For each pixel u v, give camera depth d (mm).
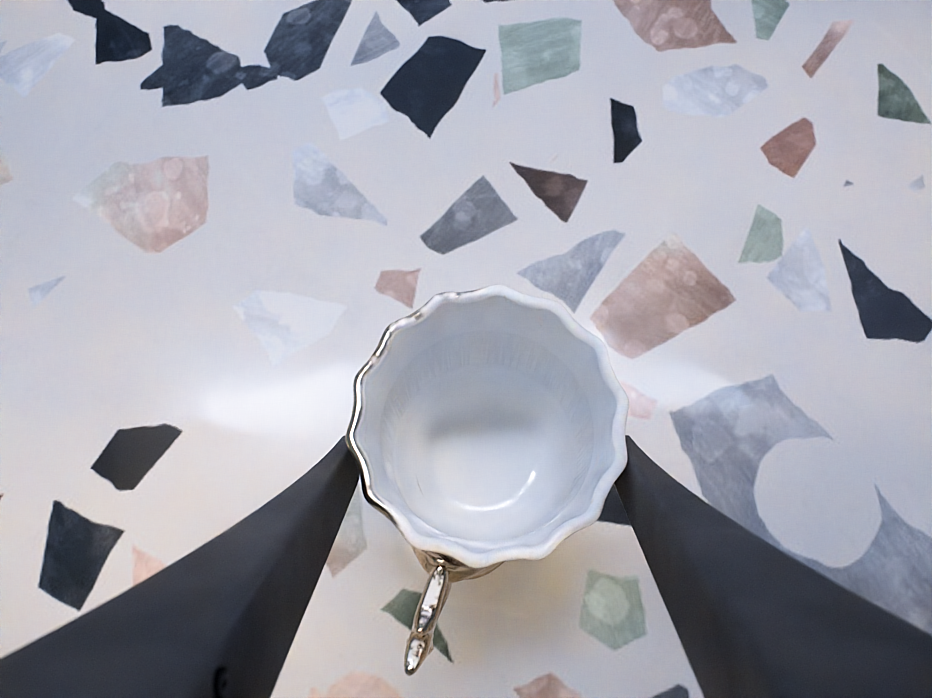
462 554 152
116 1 287
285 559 114
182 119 271
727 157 265
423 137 268
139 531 229
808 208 259
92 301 251
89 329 248
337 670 217
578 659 217
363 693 215
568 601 222
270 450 236
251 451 236
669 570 124
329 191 262
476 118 271
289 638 116
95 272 254
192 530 229
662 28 282
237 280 253
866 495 230
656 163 265
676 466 234
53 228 259
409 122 270
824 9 284
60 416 239
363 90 274
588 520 155
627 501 161
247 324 248
